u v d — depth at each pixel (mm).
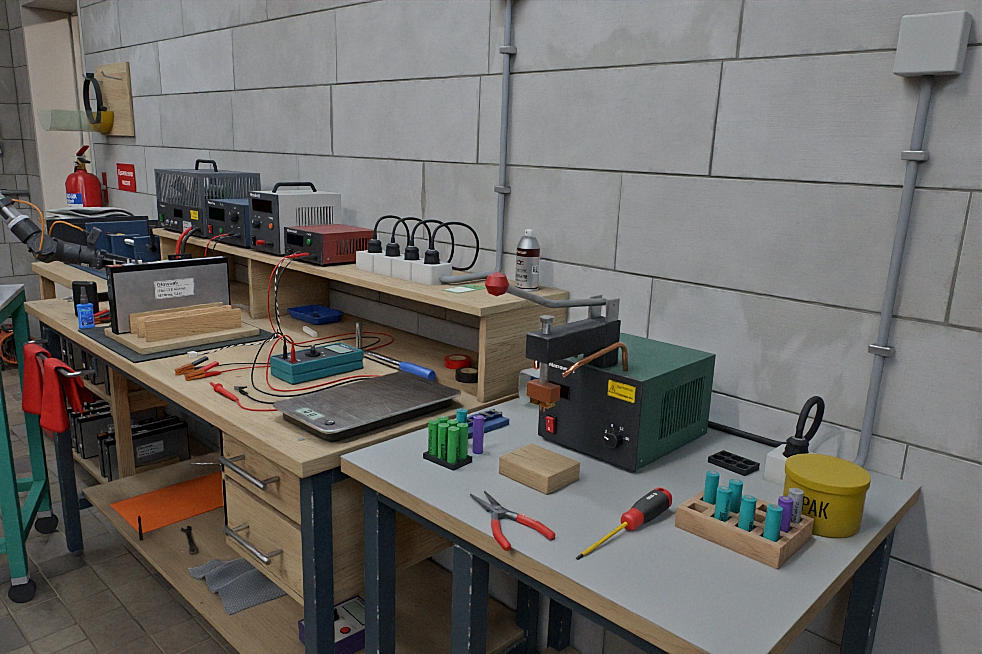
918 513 1164
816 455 1057
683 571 892
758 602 834
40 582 2261
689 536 974
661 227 1407
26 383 2046
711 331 1368
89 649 1974
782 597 845
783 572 897
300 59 2166
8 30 4112
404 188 1925
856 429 1212
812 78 1174
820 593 856
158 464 2771
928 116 1070
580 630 1726
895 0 1076
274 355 1583
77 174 3307
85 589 2234
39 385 2038
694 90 1316
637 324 1481
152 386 1563
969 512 1113
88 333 1858
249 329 1880
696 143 1329
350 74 2008
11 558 2109
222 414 1351
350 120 2043
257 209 1950
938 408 1121
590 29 1450
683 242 1379
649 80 1376
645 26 1366
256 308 2075
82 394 3144
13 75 4169
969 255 1062
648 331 1466
